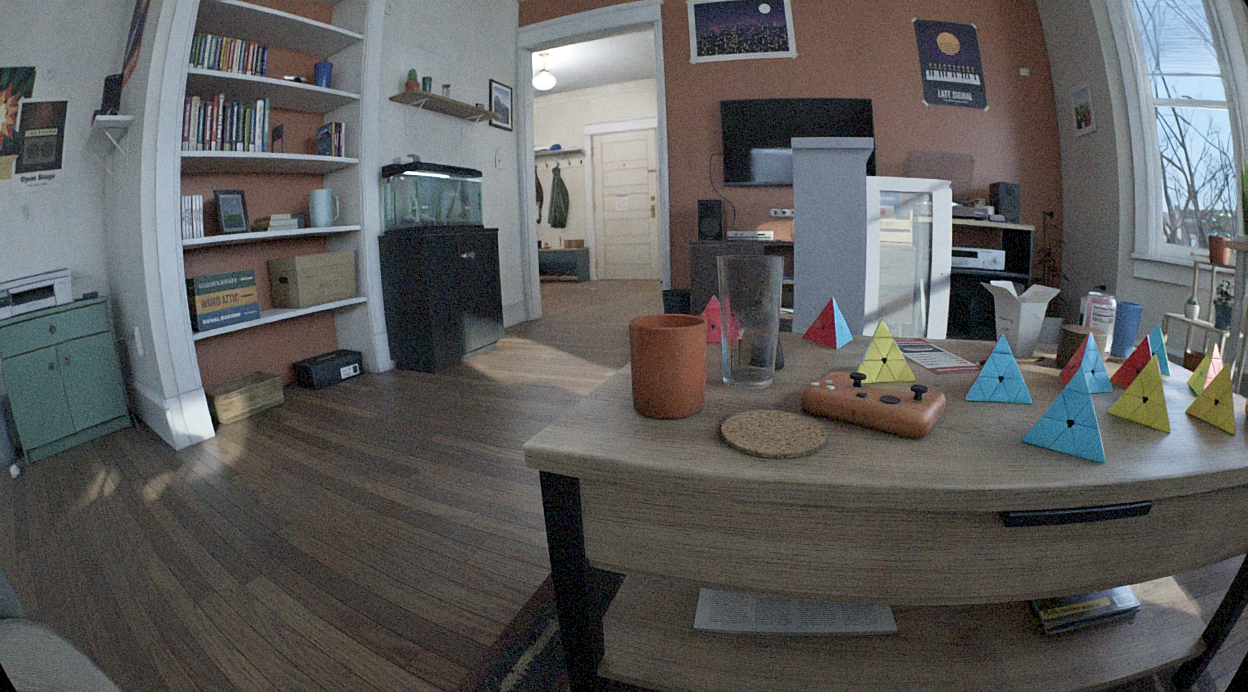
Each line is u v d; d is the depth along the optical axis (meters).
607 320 3.489
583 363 2.342
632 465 0.386
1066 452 0.297
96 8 0.933
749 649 0.515
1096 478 0.247
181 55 1.022
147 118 0.977
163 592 0.561
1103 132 1.513
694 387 0.469
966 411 0.426
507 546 0.915
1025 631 0.407
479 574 0.819
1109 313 0.504
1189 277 1.129
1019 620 0.431
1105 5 1.166
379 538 0.907
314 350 2.178
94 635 0.360
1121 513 0.232
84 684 0.076
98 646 0.344
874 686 0.412
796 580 0.380
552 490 0.443
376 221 2.153
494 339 2.636
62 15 0.743
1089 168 1.728
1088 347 0.421
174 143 1.100
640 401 0.481
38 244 0.994
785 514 0.372
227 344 1.681
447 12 2.416
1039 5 1.789
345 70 1.961
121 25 1.133
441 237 2.166
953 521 0.319
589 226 6.448
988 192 2.307
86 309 1.101
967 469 0.312
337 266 2.006
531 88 3.341
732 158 2.798
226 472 1.104
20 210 0.858
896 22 2.271
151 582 0.572
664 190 3.045
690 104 2.879
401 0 2.048
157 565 0.629
